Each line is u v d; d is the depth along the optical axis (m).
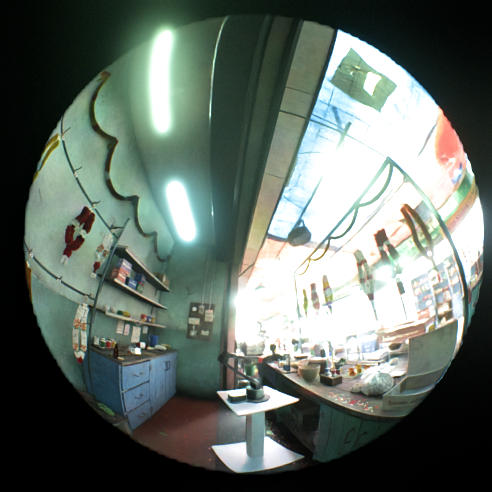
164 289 2.173
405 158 1.119
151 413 0.681
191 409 1.141
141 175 1.482
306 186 1.719
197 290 2.494
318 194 1.782
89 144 0.580
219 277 2.697
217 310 2.372
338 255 3.176
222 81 0.662
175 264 2.673
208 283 2.599
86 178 0.679
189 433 0.618
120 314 1.070
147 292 1.888
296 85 0.754
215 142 1.070
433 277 2.722
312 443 0.419
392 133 0.947
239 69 0.592
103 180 0.888
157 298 2.211
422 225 0.701
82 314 0.555
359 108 0.862
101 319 0.901
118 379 0.538
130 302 1.444
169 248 2.701
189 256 2.816
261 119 0.899
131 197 1.320
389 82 0.468
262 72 0.599
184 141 1.314
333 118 1.022
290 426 0.759
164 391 1.134
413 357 0.323
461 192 1.115
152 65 0.530
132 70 0.473
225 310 2.359
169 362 1.483
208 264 2.797
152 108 0.937
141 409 0.578
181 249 2.865
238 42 0.398
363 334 3.373
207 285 2.576
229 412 1.213
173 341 1.952
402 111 0.682
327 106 0.941
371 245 2.817
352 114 0.945
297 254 3.114
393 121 0.817
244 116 0.795
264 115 0.872
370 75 0.517
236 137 1.044
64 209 0.516
